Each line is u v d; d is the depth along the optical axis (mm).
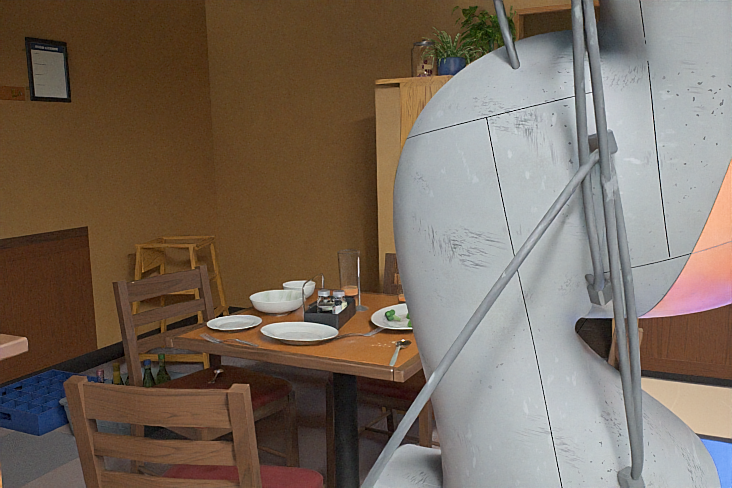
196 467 1844
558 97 353
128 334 2415
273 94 4809
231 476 1791
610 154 334
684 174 337
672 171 337
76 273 4040
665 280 366
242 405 1330
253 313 2295
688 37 320
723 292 382
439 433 440
